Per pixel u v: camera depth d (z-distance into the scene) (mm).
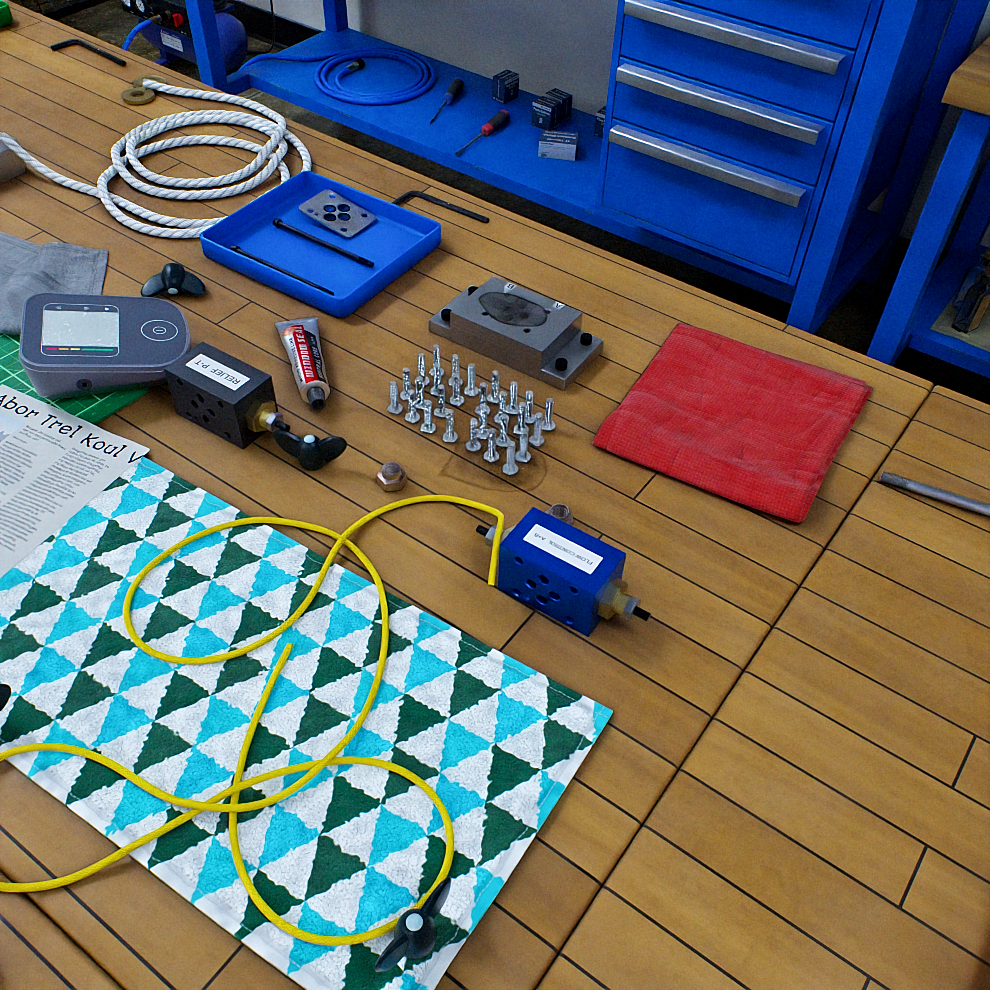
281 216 957
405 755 567
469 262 917
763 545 689
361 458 738
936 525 705
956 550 690
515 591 651
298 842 531
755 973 497
